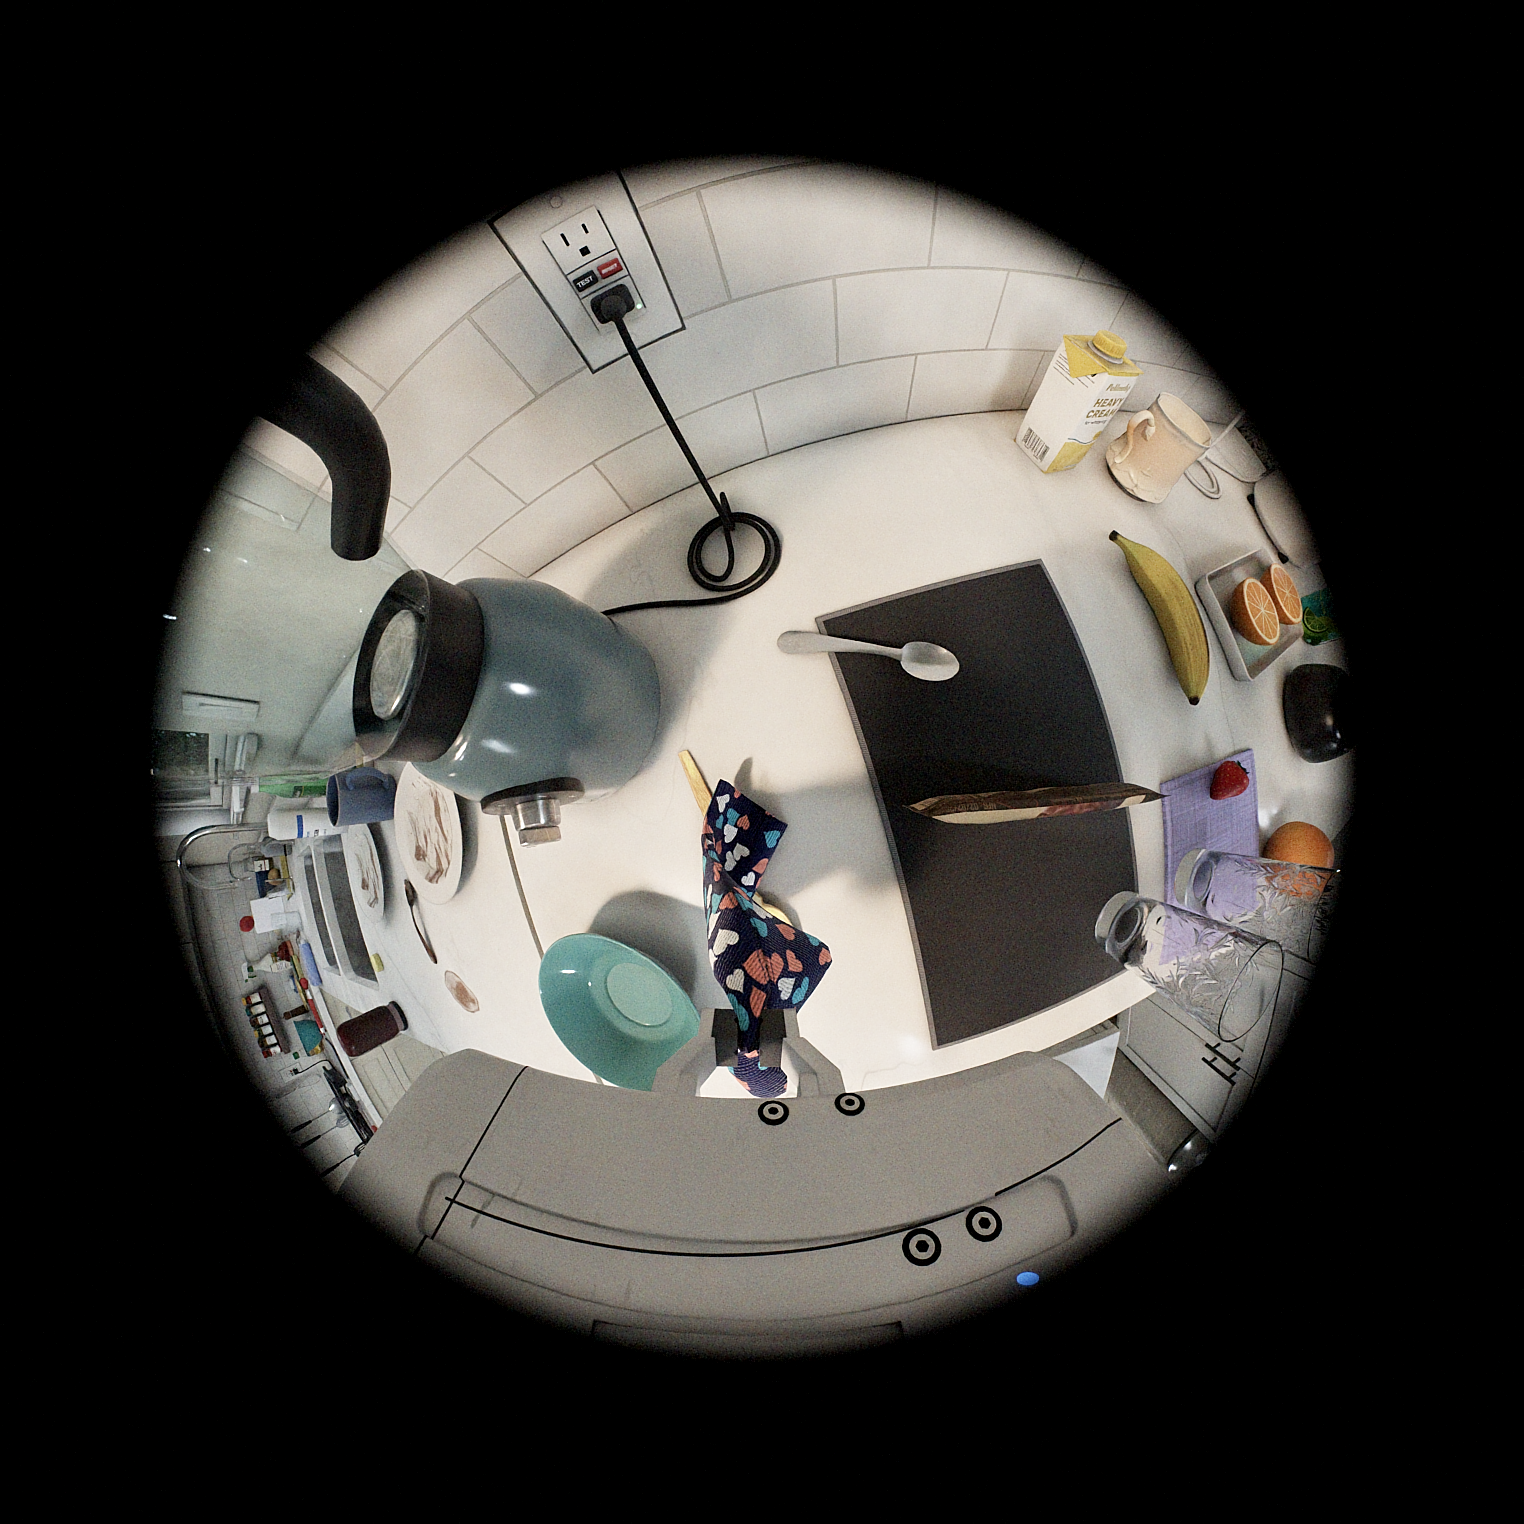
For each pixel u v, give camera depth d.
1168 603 0.160
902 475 0.240
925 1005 0.218
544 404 0.153
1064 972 0.192
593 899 0.285
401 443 0.122
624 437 0.207
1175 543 0.172
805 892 0.246
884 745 0.235
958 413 0.225
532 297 0.080
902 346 0.157
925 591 0.232
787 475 0.262
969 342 0.146
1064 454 0.179
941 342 0.150
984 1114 0.052
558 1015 0.244
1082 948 0.190
